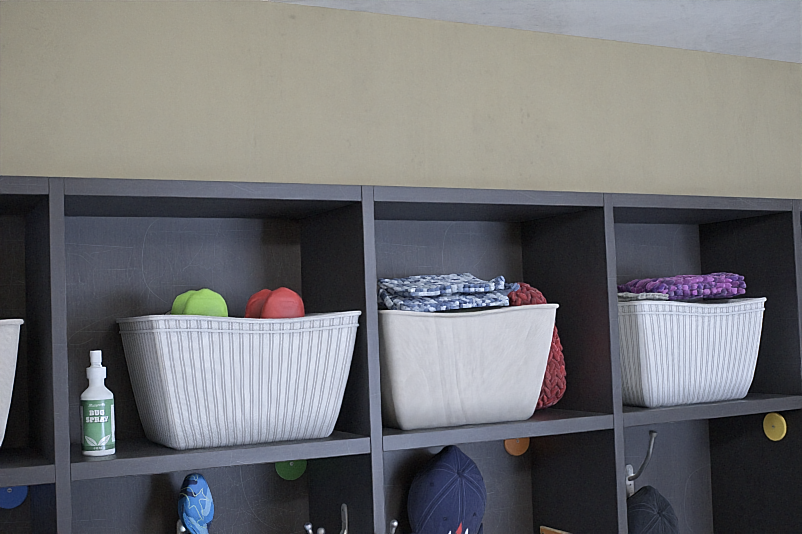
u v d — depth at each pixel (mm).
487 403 1736
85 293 1681
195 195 1501
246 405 1548
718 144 2337
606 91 2201
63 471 1393
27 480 1371
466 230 2013
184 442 1509
